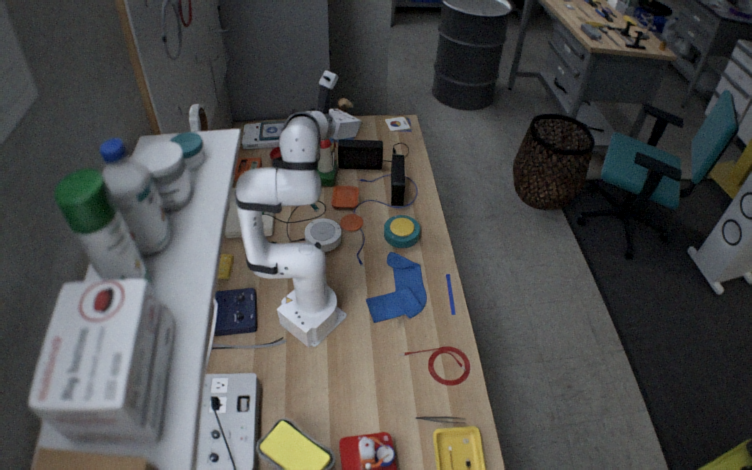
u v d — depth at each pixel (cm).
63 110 61.4
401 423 108.3
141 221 63.4
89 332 47.6
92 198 49.4
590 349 206.8
